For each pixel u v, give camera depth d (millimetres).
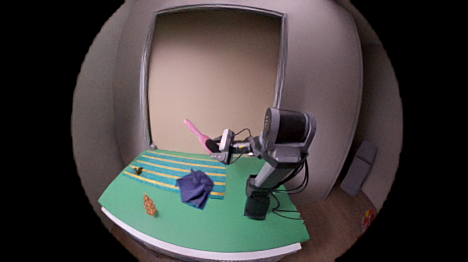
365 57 1237
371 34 610
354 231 564
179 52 640
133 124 912
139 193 405
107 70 654
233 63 684
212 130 791
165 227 300
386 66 680
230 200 486
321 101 933
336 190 1437
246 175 666
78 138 338
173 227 311
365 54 1208
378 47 702
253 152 462
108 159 773
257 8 555
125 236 461
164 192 460
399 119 536
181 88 705
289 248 263
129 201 339
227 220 386
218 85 715
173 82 690
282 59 652
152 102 713
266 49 668
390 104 805
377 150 1019
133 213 295
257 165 770
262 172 303
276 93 713
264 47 664
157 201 402
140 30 676
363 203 958
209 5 528
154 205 372
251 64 691
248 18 603
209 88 717
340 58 821
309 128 211
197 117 762
